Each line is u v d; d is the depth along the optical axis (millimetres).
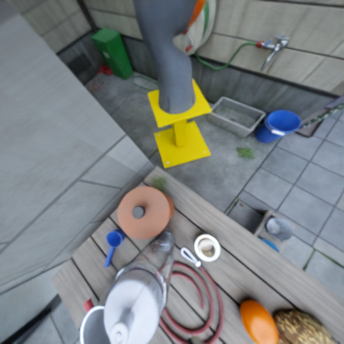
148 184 411
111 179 363
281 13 582
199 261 311
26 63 121
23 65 121
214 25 770
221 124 1117
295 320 242
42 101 147
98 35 1308
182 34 797
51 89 146
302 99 795
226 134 1130
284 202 873
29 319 859
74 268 356
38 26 1179
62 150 202
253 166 993
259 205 890
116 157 316
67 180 247
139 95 1490
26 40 113
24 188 195
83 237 470
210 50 897
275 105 924
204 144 1115
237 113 1149
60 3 1189
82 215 368
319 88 706
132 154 362
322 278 713
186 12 318
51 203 253
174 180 403
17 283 340
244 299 280
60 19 1247
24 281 362
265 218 732
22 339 760
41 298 893
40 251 326
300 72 701
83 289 334
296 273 282
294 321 241
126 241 360
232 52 824
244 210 894
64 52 1409
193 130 1185
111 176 353
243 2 626
